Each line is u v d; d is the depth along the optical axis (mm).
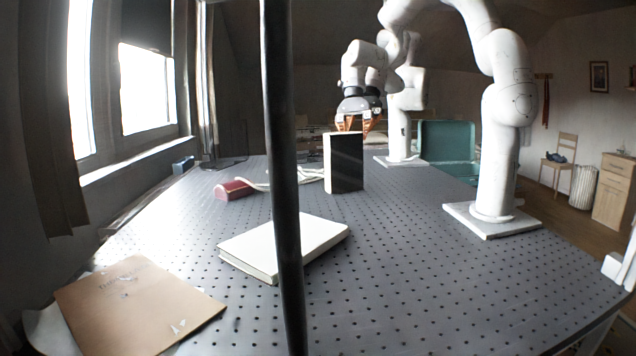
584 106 2364
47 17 378
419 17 2901
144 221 676
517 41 398
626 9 1358
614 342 709
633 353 596
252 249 489
